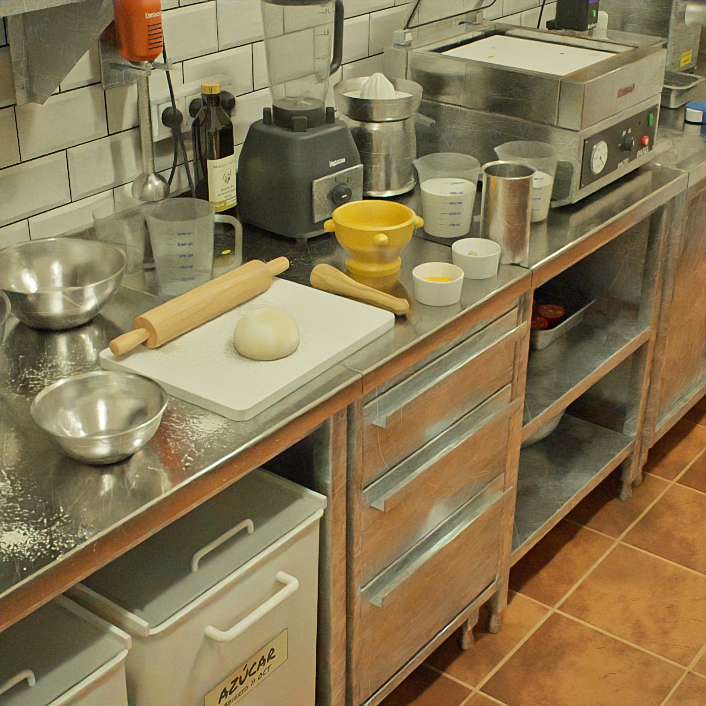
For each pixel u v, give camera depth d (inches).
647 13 131.81
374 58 109.39
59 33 75.02
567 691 96.73
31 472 61.19
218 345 72.62
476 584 95.15
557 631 103.41
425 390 76.37
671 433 133.59
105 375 65.14
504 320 85.42
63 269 80.78
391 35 110.35
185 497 60.75
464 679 97.97
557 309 111.45
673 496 122.26
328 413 69.33
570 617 105.14
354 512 76.24
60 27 74.75
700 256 117.85
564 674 98.54
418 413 79.09
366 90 96.82
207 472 61.66
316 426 71.37
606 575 110.48
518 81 95.36
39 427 59.89
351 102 95.01
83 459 60.73
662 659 100.25
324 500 72.90
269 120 89.73
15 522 57.22
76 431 64.23
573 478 110.94
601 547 114.37
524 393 92.65
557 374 102.80
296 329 71.69
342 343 72.99
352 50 106.25
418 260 86.90
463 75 98.37
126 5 80.06
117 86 84.93
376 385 72.78
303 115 88.24
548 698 96.01
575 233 92.02
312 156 87.78
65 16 74.07
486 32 110.45
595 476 111.38
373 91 96.49
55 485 60.13
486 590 97.34
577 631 103.41
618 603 106.83
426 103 101.73
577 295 112.32
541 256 87.78
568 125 94.02
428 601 88.83
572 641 102.24
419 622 88.64
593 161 96.22
